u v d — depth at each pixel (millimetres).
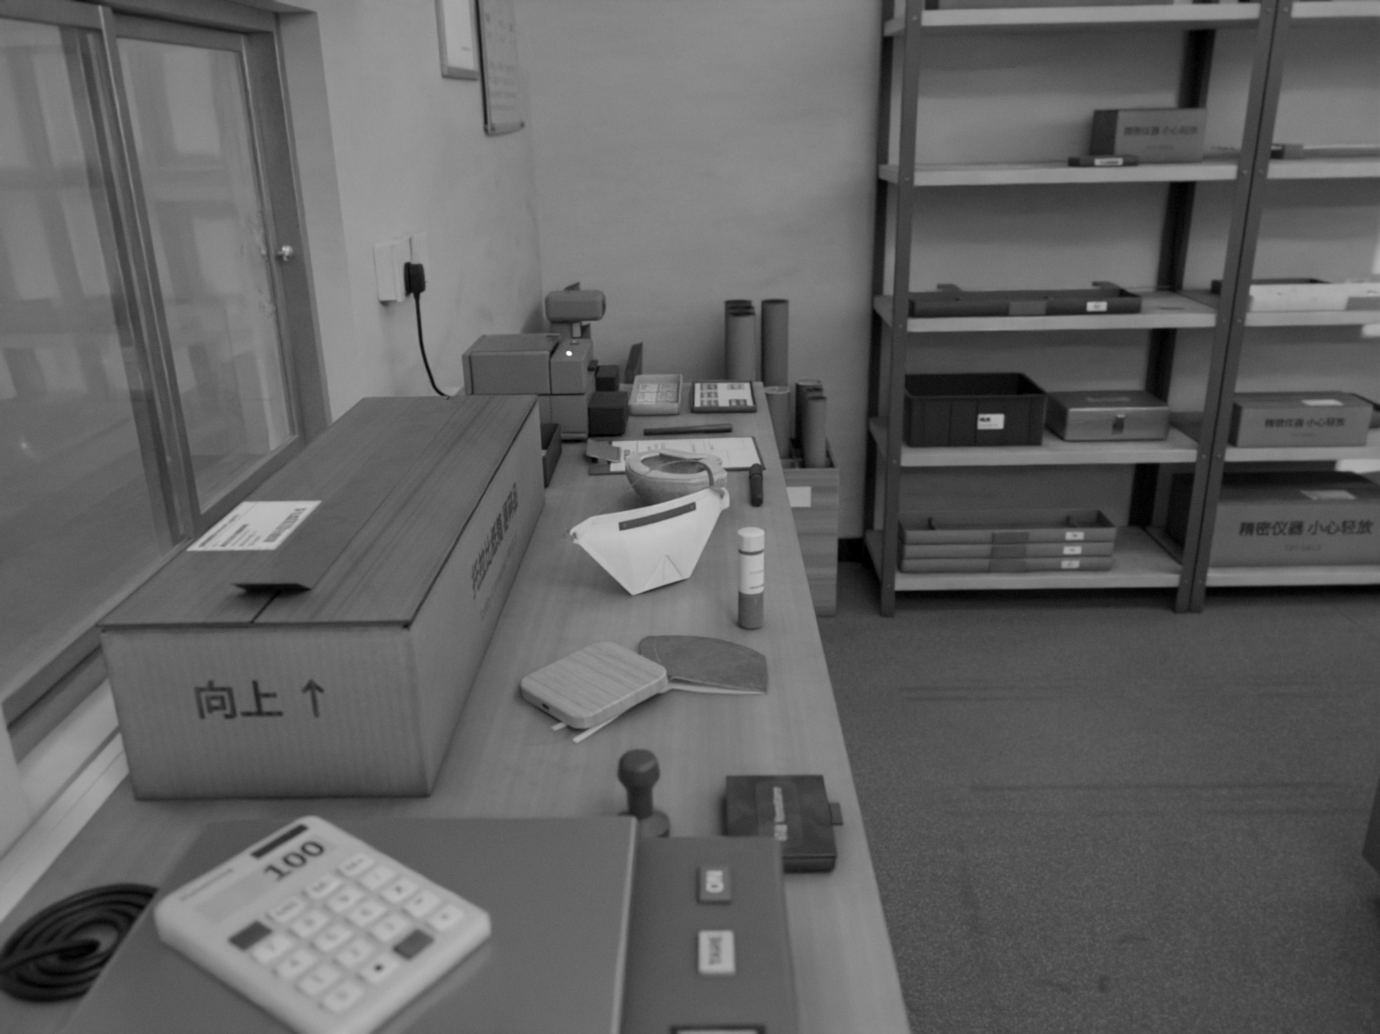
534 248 3305
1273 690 2880
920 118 3276
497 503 1114
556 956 560
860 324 3484
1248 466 3627
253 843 653
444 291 2147
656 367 3537
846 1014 624
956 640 3185
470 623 980
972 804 2437
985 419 3196
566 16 3193
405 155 1878
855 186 3343
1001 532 3289
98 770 874
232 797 832
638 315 3482
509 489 1183
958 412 3190
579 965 554
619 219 3383
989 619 3310
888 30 3081
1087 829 2346
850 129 3289
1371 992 1904
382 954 541
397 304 1816
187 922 561
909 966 1983
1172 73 3227
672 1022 542
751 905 620
